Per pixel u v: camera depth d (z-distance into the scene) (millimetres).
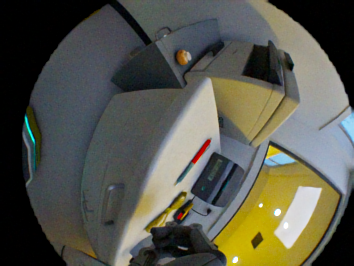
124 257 110
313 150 295
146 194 103
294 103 102
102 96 440
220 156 314
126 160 159
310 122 292
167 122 104
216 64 199
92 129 478
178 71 222
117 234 94
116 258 83
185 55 170
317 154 267
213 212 510
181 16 166
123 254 101
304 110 284
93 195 224
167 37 123
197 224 84
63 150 287
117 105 304
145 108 180
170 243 69
